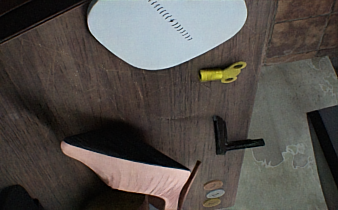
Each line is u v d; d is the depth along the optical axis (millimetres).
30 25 242
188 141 525
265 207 1624
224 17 357
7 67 368
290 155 1718
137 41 361
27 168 509
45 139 466
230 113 490
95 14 330
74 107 430
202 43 377
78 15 336
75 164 521
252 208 1624
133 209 551
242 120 507
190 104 462
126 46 364
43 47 357
